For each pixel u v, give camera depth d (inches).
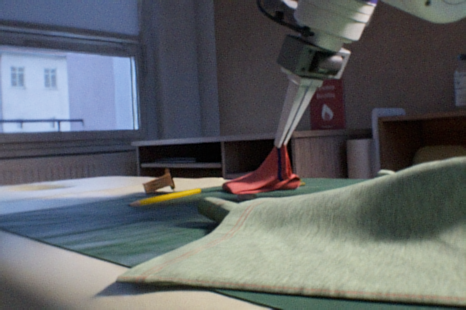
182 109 122.83
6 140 94.84
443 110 81.11
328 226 13.68
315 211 14.46
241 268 10.84
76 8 104.09
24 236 17.44
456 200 12.13
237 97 116.42
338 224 13.56
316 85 27.52
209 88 123.61
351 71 93.60
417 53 83.93
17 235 17.76
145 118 117.03
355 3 24.09
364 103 91.87
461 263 9.96
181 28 123.38
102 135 109.14
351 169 76.18
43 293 12.03
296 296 9.22
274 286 9.52
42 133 99.83
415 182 13.08
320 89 81.36
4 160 96.21
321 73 26.46
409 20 84.70
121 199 27.94
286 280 9.74
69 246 15.07
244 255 12.07
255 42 111.44
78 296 11.17
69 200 29.10
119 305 10.13
